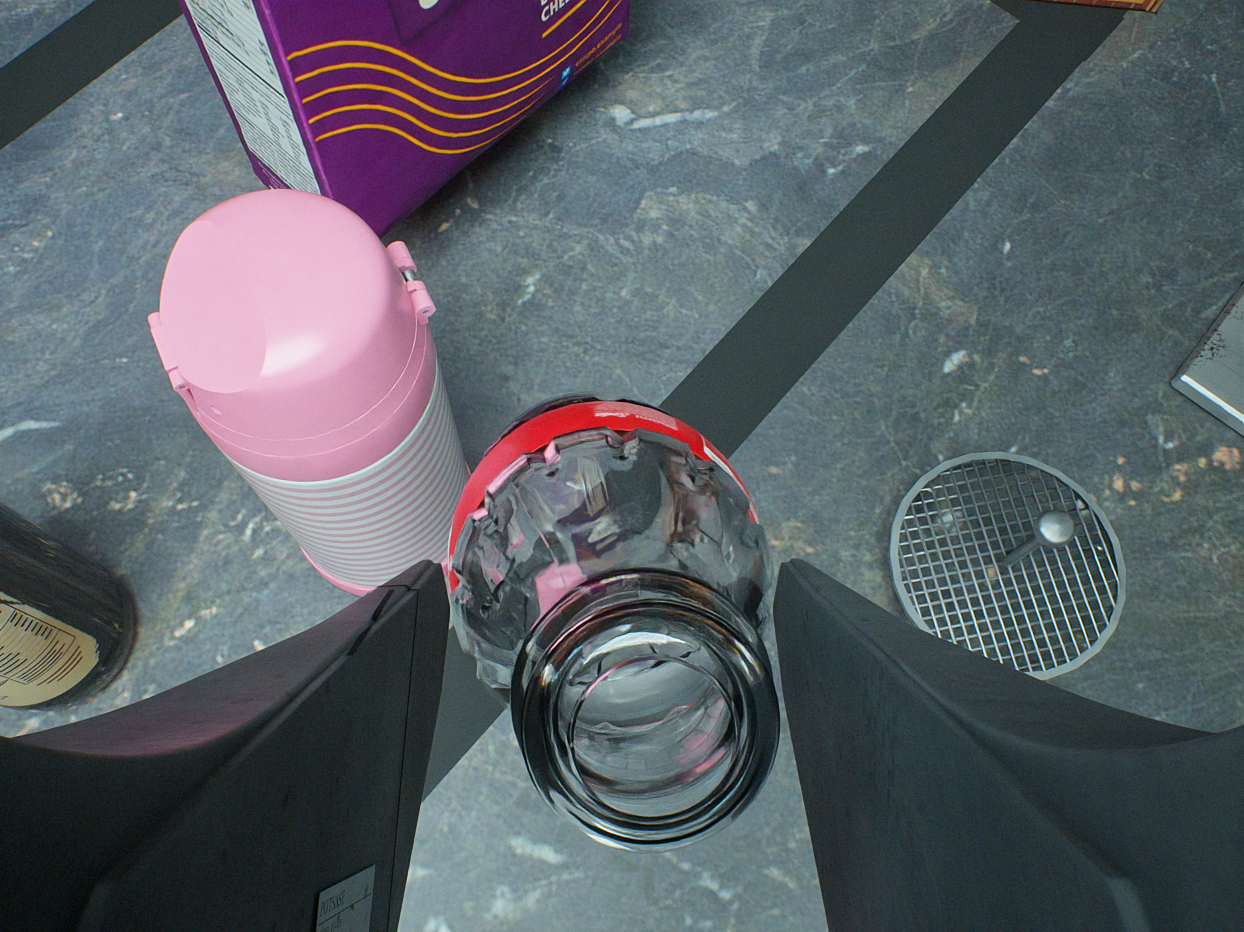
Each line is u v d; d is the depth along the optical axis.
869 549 0.441
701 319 0.477
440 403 0.325
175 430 0.450
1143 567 0.442
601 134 0.511
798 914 0.391
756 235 0.493
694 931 0.388
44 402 0.453
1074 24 0.543
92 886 0.055
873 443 0.458
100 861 0.056
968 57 0.534
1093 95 0.528
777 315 0.478
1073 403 0.468
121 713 0.080
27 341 0.463
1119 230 0.500
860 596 0.119
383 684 0.111
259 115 0.370
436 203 0.494
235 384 0.259
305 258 0.263
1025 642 0.429
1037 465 0.433
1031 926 0.066
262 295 0.259
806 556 0.439
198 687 0.087
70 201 0.488
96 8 0.528
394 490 0.327
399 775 0.120
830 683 0.115
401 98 0.367
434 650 0.137
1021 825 0.066
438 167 0.408
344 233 0.268
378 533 0.352
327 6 0.316
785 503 0.447
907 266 0.490
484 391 0.461
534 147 0.507
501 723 0.412
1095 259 0.494
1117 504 0.452
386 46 0.345
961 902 0.078
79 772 0.053
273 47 0.316
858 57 0.532
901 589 0.413
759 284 0.484
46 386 0.456
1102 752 0.058
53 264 0.477
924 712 0.084
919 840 0.087
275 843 0.080
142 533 0.434
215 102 0.510
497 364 0.466
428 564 0.139
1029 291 0.487
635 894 0.391
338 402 0.270
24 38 0.520
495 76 0.398
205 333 0.266
